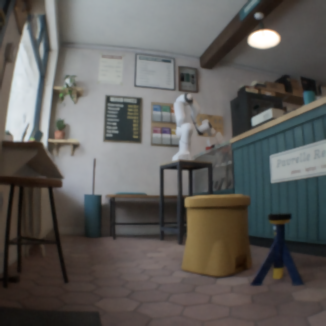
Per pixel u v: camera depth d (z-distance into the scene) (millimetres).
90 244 2443
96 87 3446
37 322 675
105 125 3394
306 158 1683
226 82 3976
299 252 1732
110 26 3115
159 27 3174
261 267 1143
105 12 2832
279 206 1949
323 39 3110
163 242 2704
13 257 1428
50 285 1089
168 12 2876
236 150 2612
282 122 1942
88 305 893
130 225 3322
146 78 3630
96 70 3476
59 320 718
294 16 2745
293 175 1803
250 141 2355
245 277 1273
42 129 3003
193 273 1419
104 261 1713
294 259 1564
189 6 2760
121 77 3552
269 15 2801
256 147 2276
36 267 1386
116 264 1637
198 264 1379
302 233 1678
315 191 1597
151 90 3639
